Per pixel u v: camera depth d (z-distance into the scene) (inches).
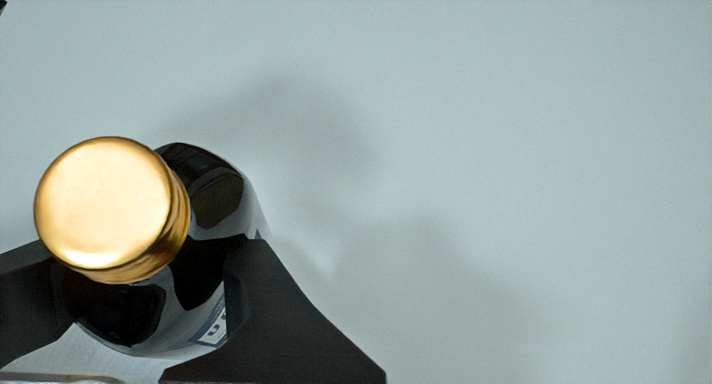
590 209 17.37
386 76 22.02
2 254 6.69
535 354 14.63
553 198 17.75
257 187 18.95
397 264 16.68
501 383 14.23
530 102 20.54
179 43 24.49
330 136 20.19
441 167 18.90
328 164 19.35
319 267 16.81
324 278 16.57
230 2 26.23
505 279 16.09
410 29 23.83
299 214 18.11
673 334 14.63
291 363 4.67
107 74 23.52
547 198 17.77
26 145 21.17
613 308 15.25
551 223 17.16
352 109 20.98
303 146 19.98
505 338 14.98
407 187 18.47
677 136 19.00
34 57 24.81
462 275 16.28
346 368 4.61
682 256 16.07
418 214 17.76
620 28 22.95
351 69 22.44
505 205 17.72
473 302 15.72
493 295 15.80
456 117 20.32
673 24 22.92
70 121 21.83
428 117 20.42
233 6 25.99
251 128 20.75
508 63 22.00
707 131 19.04
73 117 21.96
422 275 16.38
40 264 6.54
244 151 20.04
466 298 15.81
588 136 19.29
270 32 24.45
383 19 24.43
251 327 5.22
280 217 18.09
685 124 19.32
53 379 3.58
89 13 26.72
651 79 20.88
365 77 22.07
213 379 4.44
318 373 4.54
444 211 17.75
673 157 18.43
